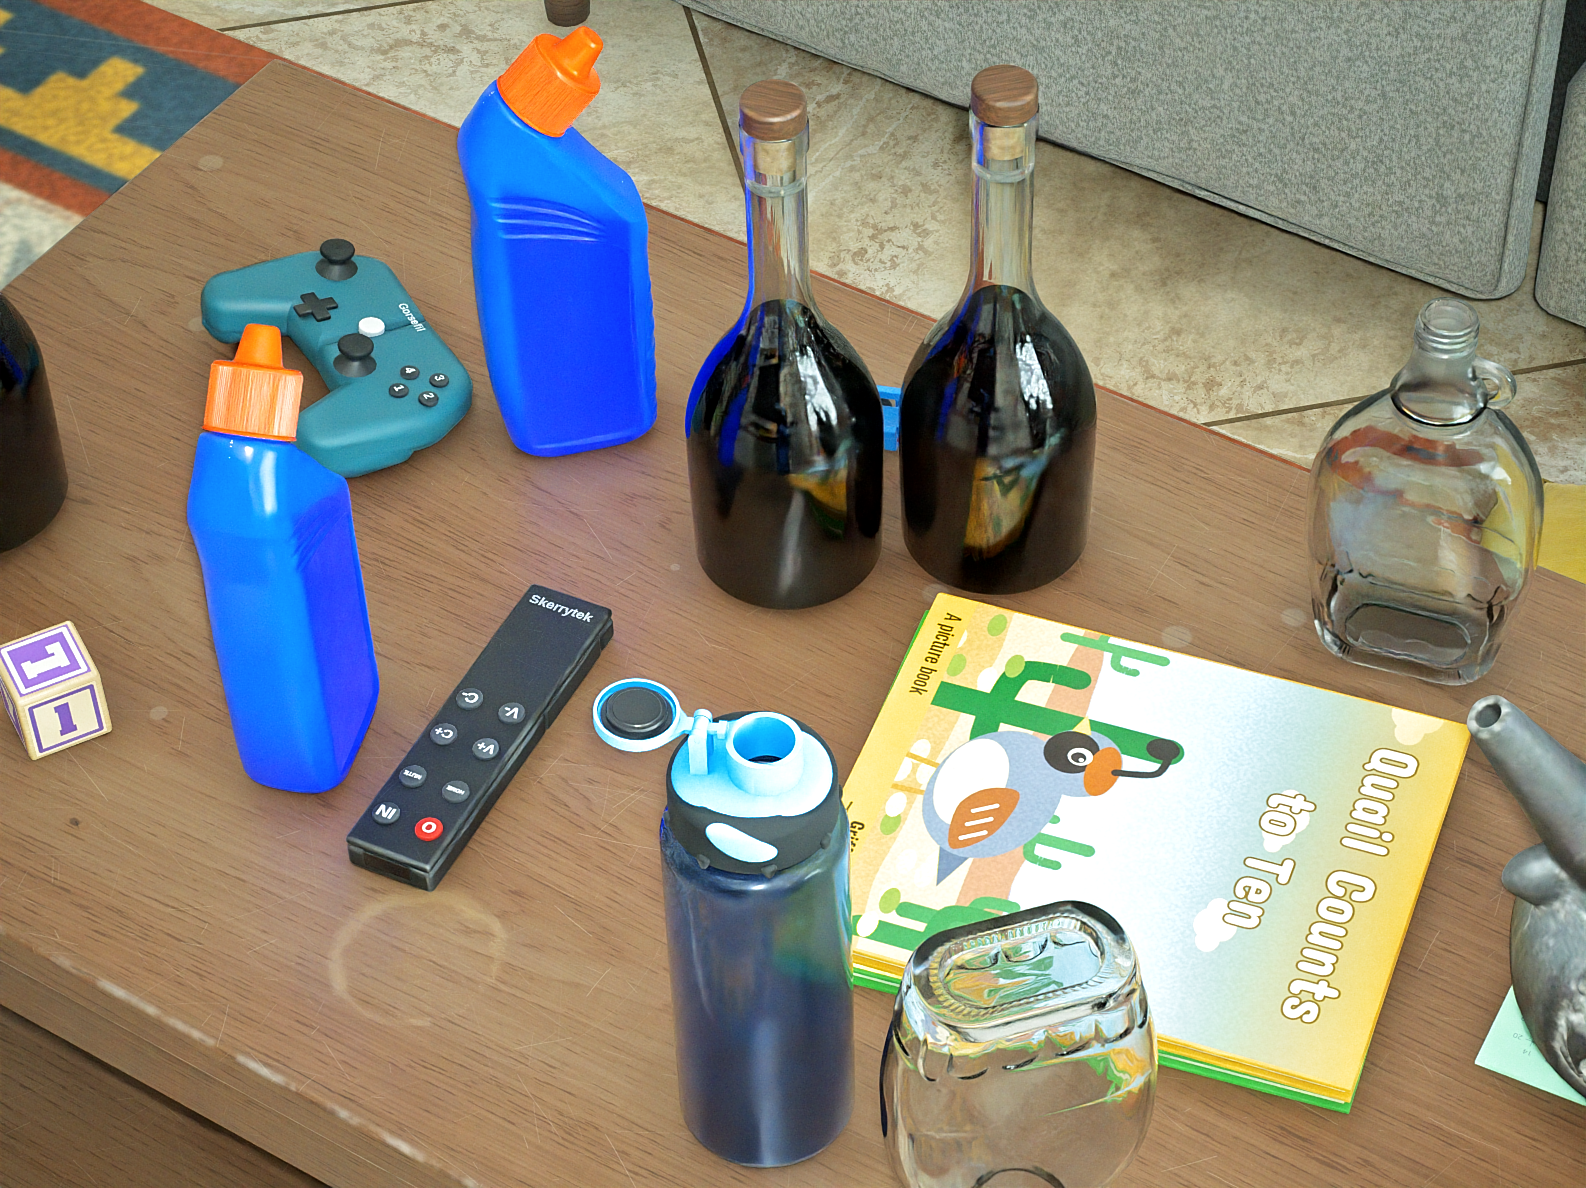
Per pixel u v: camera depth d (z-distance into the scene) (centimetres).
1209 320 253.5
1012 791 160.7
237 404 149.3
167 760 165.7
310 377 183.7
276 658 155.9
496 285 170.6
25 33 279.1
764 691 167.8
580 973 156.5
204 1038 154.6
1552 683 167.1
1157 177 246.7
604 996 155.6
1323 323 253.0
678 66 275.2
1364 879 156.7
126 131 270.3
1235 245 259.1
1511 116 226.0
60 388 183.6
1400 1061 152.2
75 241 191.7
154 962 157.5
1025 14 243.3
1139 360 250.7
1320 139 235.5
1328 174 237.1
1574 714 165.7
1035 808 159.9
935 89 252.1
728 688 168.0
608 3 280.9
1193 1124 150.2
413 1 281.7
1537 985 144.5
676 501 176.8
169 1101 191.7
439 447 179.9
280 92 200.2
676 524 175.7
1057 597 171.7
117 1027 165.9
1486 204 231.6
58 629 166.1
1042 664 166.0
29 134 270.3
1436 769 161.0
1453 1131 149.6
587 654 168.0
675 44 277.1
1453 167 230.8
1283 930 154.8
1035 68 245.6
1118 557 173.4
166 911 159.4
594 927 158.3
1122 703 164.2
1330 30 229.0
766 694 167.7
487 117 165.1
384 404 177.5
